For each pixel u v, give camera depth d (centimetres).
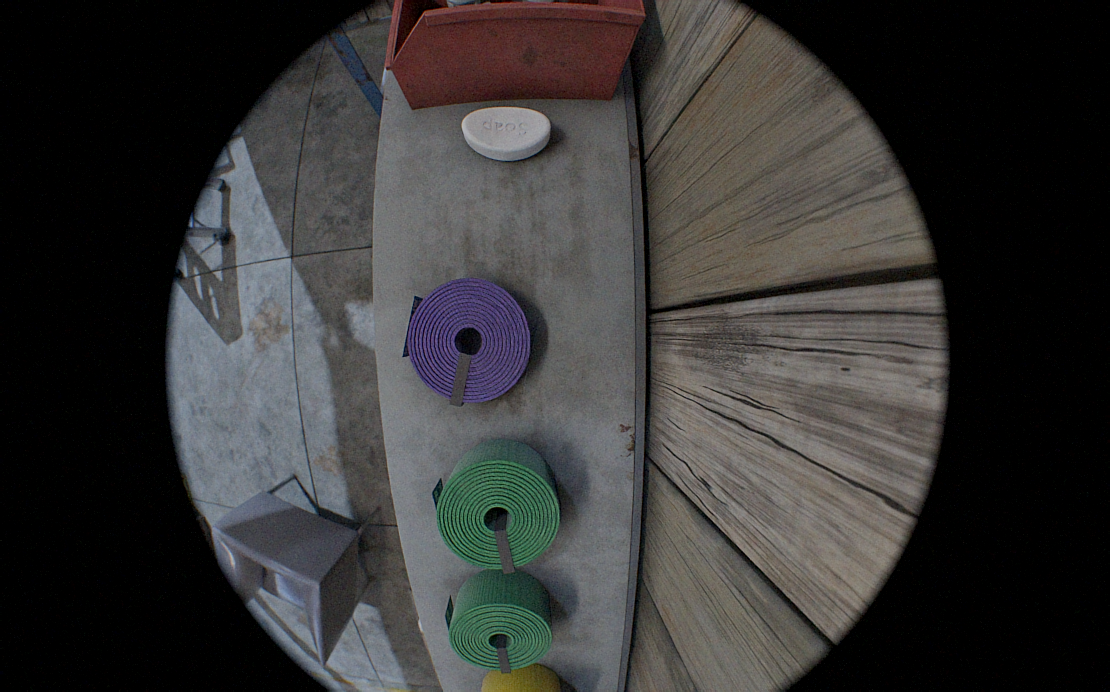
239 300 153.4
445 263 30.9
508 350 29.4
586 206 31.8
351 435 169.9
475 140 27.3
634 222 32.6
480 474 27.3
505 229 31.2
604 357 33.5
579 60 24.5
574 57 24.1
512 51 22.8
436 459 32.6
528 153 29.3
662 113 27.9
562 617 36.2
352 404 168.4
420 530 33.1
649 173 33.2
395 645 185.7
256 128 142.0
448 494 27.0
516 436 33.3
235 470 161.6
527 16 18.6
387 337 30.9
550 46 22.5
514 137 27.9
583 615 36.5
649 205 34.1
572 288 32.5
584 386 33.6
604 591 36.4
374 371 168.3
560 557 35.2
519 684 32.6
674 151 26.7
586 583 36.0
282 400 162.8
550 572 35.3
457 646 28.8
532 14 18.5
